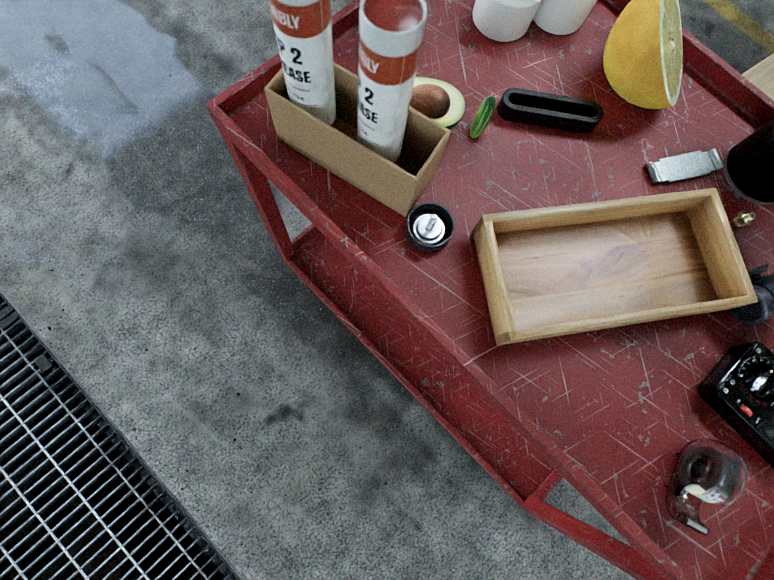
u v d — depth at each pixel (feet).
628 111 2.018
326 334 4.080
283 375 3.956
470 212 1.826
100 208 4.212
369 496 3.759
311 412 3.895
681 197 1.723
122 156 4.364
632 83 1.803
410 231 1.704
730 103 2.076
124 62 4.632
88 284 4.022
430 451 3.892
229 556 3.562
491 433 3.334
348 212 1.782
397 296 1.614
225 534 3.600
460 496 3.817
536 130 1.952
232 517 3.636
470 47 2.038
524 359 1.687
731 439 1.672
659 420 1.668
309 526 3.664
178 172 4.369
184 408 3.819
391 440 3.889
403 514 3.745
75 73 4.554
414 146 1.743
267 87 1.540
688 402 1.695
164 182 4.330
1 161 4.251
